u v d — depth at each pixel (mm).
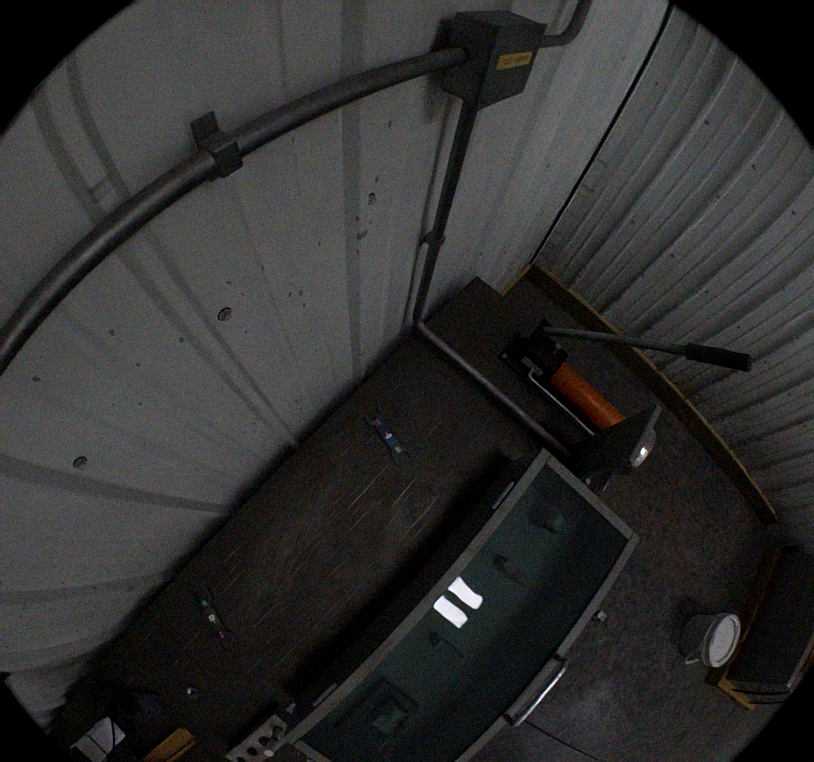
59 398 241
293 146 274
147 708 566
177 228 246
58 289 154
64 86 76
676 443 1858
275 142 255
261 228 324
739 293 1160
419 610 560
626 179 1225
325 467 802
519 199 921
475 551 597
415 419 854
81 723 492
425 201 533
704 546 1684
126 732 441
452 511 799
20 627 297
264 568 723
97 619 548
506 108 485
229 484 720
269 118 197
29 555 286
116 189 165
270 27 158
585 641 1494
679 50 598
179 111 171
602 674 1441
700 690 1395
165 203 181
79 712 508
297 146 278
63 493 283
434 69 257
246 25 147
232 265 329
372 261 558
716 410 1655
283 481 784
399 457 825
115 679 583
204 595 689
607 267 1626
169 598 675
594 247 1602
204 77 162
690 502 1757
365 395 860
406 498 799
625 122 1018
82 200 157
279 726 574
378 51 244
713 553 1674
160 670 616
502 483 733
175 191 181
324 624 701
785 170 617
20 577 279
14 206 114
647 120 958
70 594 394
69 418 260
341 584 731
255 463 758
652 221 1277
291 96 229
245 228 303
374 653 531
